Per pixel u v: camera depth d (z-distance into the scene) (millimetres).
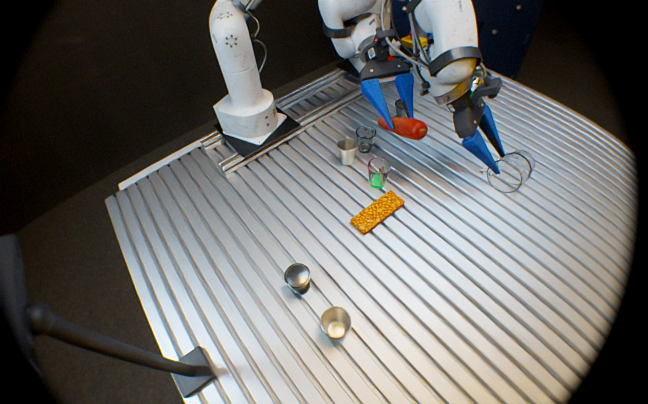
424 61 496
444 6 421
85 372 1192
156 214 656
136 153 2065
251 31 2033
